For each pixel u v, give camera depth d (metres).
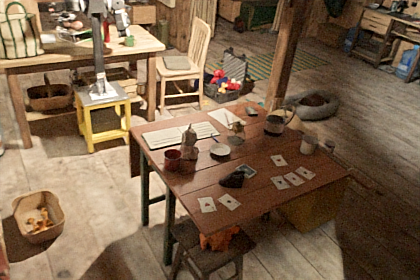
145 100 3.438
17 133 3.088
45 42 2.849
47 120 3.305
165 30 5.022
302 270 2.192
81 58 2.730
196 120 2.144
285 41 3.168
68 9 2.401
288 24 3.092
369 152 3.391
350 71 5.154
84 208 2.440
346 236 2.463
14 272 1.991
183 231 1.784
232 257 1.682
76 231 2.270
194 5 4.946
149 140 1.900
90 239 2.229
